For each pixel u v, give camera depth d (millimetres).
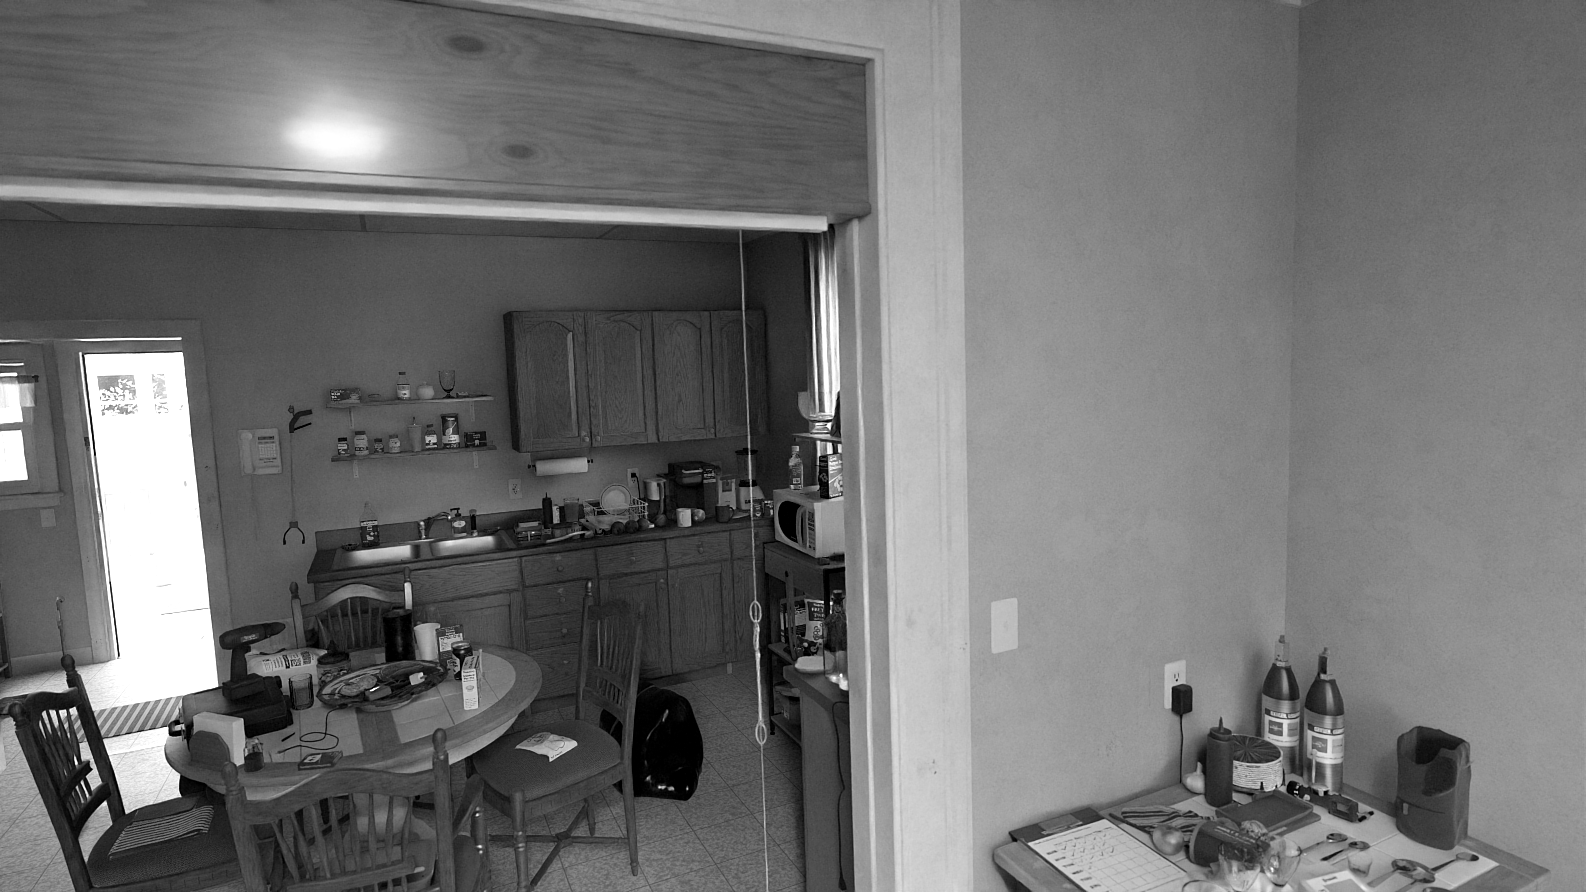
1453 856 1718
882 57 1574
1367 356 2008
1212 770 1927
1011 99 1727
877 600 1710
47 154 1089
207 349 4127
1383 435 1989
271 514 4297
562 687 4392
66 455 5379
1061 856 1759
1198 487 2060
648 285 5063
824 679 2360
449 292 4585
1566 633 1703
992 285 1741
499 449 4759
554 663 4364
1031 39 1738
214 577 4196
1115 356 1907
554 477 4904
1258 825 1753
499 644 4237
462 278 4608
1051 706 1901
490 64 1312
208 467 4149
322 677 2770
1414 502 1939
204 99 1157
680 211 1499
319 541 4381
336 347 4369
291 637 4082
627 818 2951
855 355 1692
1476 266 1795
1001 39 1705
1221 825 1701
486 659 3078
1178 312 1985
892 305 1618
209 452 4146
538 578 4296
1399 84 1902
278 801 1807
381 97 1250
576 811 3447
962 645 1739
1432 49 1838
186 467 8999
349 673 2786
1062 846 1794
